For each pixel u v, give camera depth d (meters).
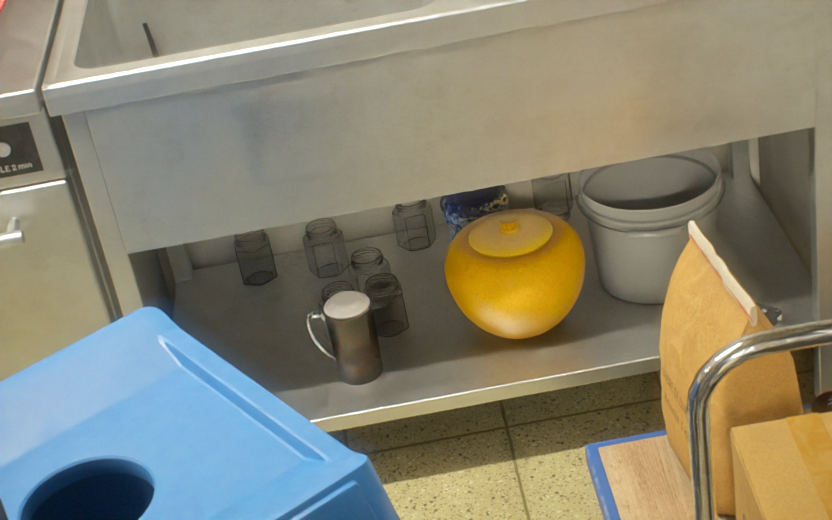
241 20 2.785
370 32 2.271
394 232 3.182
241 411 1.651
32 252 2.448
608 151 2.420
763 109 2.409
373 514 1.499
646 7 2.301
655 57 2.344
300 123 2.342
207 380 1.701
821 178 2.503
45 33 2.445
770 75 2.380
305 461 1.561
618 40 2.324
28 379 1.711
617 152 2.422
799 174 2.882
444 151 2.391
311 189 2.402
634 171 2.894
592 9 2.287
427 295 2.927
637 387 2.918
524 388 2.661
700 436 1.608
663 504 2.387
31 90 2.265
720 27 2.330
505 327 2.682
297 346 2.850
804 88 2.397
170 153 2.346
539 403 2.923
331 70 2.302
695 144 2.429
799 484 1.998
